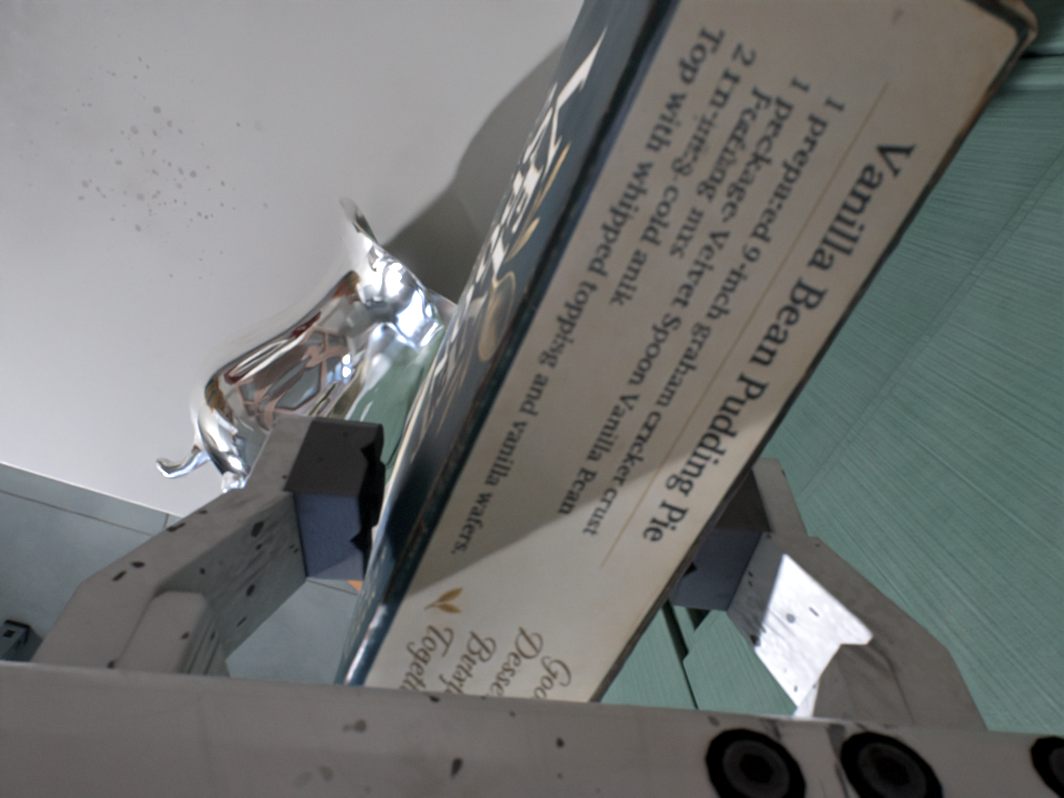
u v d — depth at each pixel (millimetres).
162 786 53
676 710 65
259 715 59
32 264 278
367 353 235
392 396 244
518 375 74
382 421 244
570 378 74
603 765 58
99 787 53
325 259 284
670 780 58
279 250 282
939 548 218
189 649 71
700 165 66
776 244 70
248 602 91
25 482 1218
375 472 103
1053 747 65
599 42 79
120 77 254
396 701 61
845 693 75
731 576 100
